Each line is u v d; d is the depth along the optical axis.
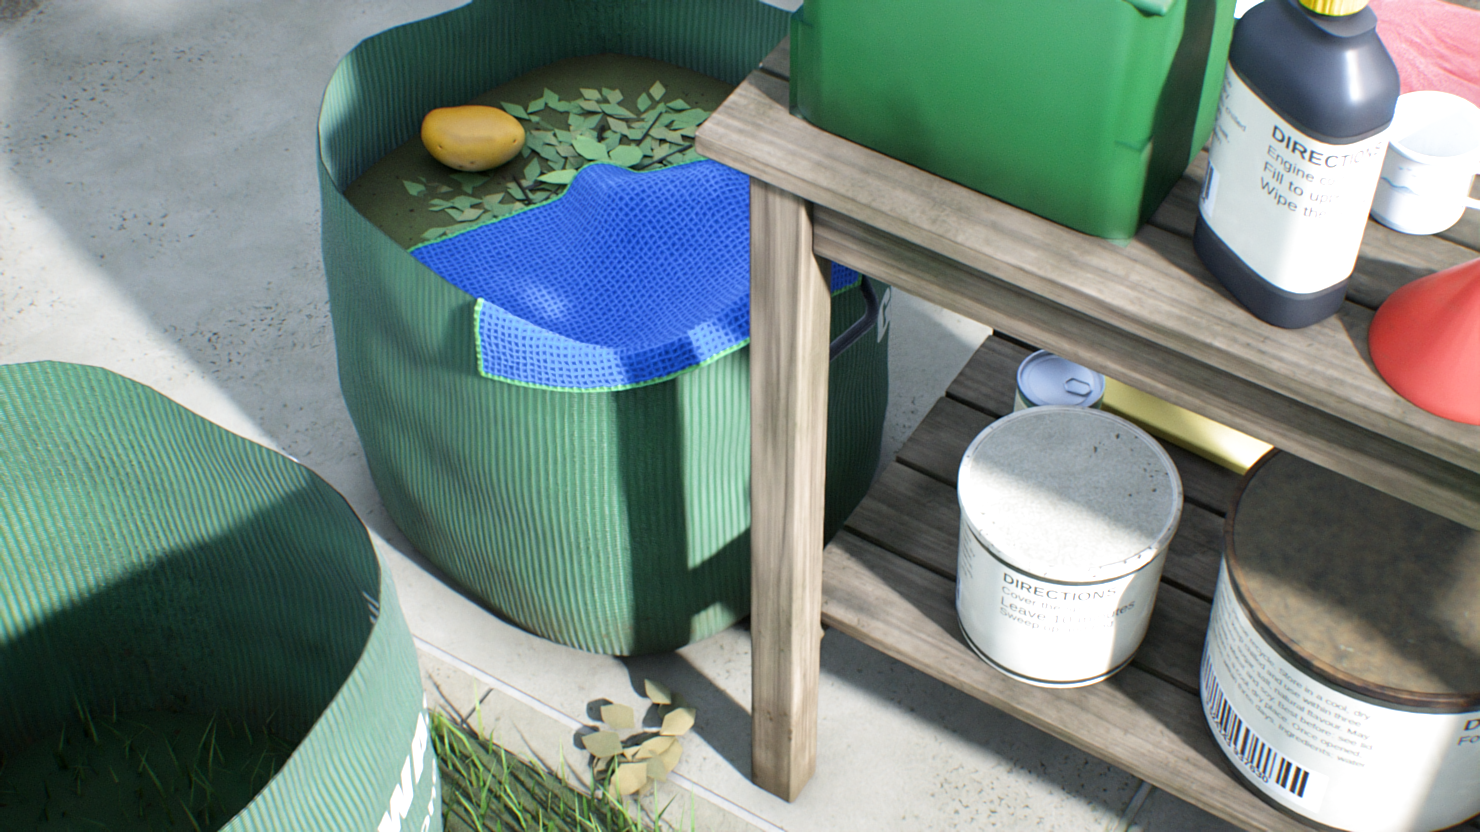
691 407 1.915
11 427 1.824
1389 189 1.449
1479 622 1.680
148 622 2.029
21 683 2.040
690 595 2.093
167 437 1.812
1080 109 1.395
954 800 2.072
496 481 1.996
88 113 2.695
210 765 2.042
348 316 2.036
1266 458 1.782
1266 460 1.782
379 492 2.237
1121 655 1.872
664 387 1.887
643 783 2.060
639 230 2.021
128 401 1.791
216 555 1.933
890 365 2.432
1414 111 1.466
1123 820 2.062
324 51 2.775
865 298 1.965
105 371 1.772
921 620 1.925
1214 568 1.964
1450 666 1.654
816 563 1.854
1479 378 1.349
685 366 1.843
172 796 2.044
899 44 1.440
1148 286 1.435
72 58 2.761
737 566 2.105
